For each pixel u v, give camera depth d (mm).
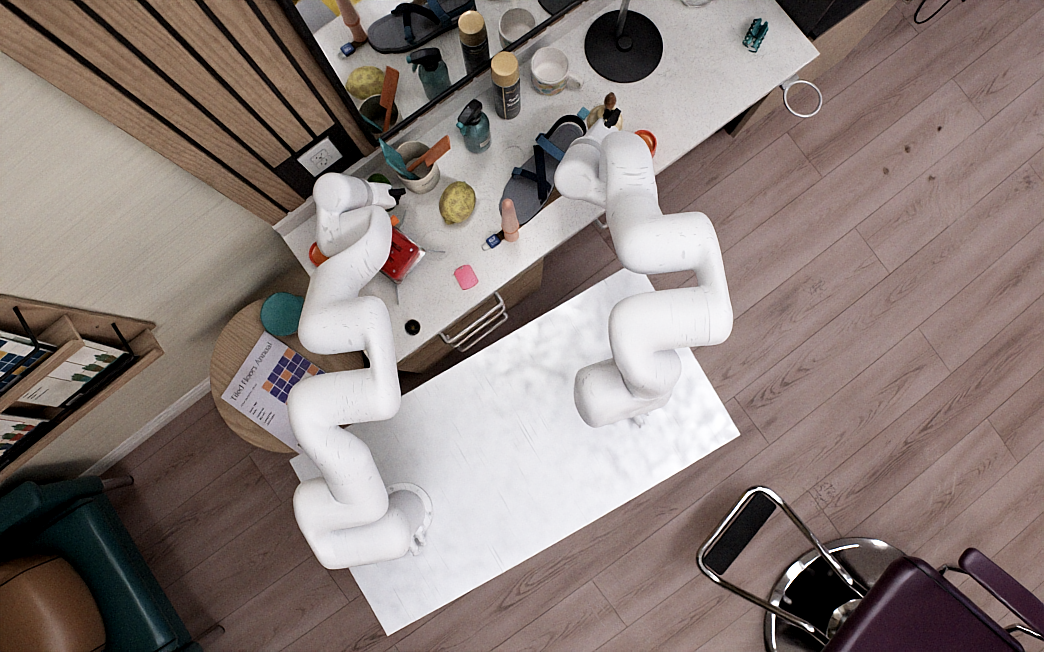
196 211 1375
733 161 2455
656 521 2366
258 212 1494
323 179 1341
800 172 2443
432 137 1677
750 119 2208
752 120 2262
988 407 2353
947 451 2347
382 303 1183
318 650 2371
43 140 924
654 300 1023
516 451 1590
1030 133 2424
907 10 2478
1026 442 2337
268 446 1882
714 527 2357
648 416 1585
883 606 1832
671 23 1679
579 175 1279
